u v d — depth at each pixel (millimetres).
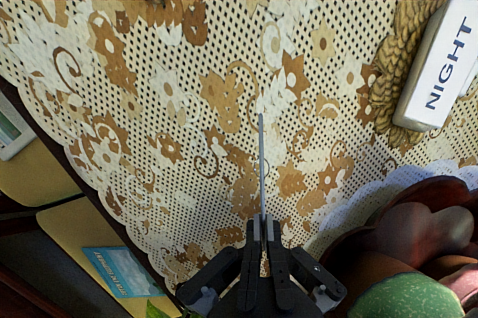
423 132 191
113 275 522
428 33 148
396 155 209
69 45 146
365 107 182
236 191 217
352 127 190
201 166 200
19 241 555
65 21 139
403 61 162
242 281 119
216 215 232
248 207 229
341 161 208
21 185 394
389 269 200
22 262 550
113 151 186
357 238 257
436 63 149
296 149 198
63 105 164
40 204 443
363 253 256
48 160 368
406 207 237
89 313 694
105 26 142
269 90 170
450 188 195
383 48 158
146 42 148
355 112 184
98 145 182
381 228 251
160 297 586
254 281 119
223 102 172
